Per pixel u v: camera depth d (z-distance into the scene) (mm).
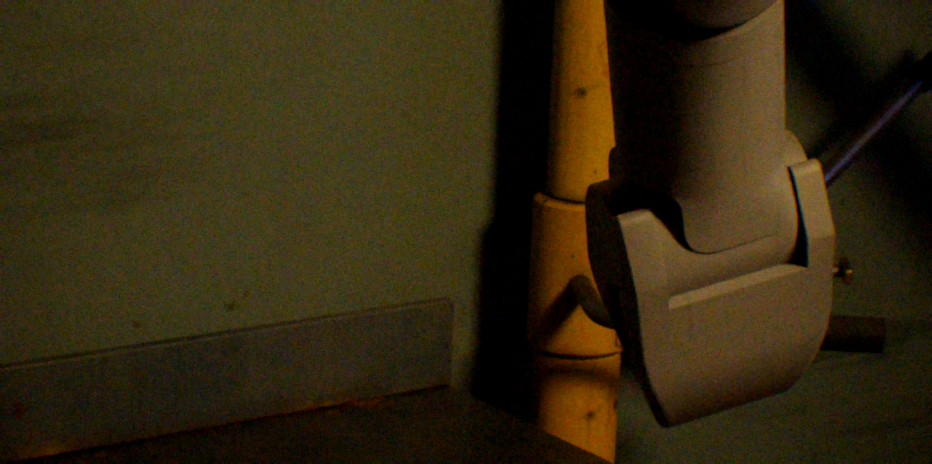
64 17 1363
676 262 760
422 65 1545
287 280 1515
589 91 1487
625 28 702
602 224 783
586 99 1488
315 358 1505
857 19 1812
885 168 1876
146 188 1428
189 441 1434
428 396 1556
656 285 759
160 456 1402
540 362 1548
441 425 1490
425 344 1563
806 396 1879
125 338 1444
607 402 1549
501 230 1624
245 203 1479
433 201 1578
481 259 1618
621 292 784
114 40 1389
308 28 1478
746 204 749
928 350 1971
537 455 1434
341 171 1522
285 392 1496
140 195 1427
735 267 770
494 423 1499
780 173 756
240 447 1427
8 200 1367
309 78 1488
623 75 720
